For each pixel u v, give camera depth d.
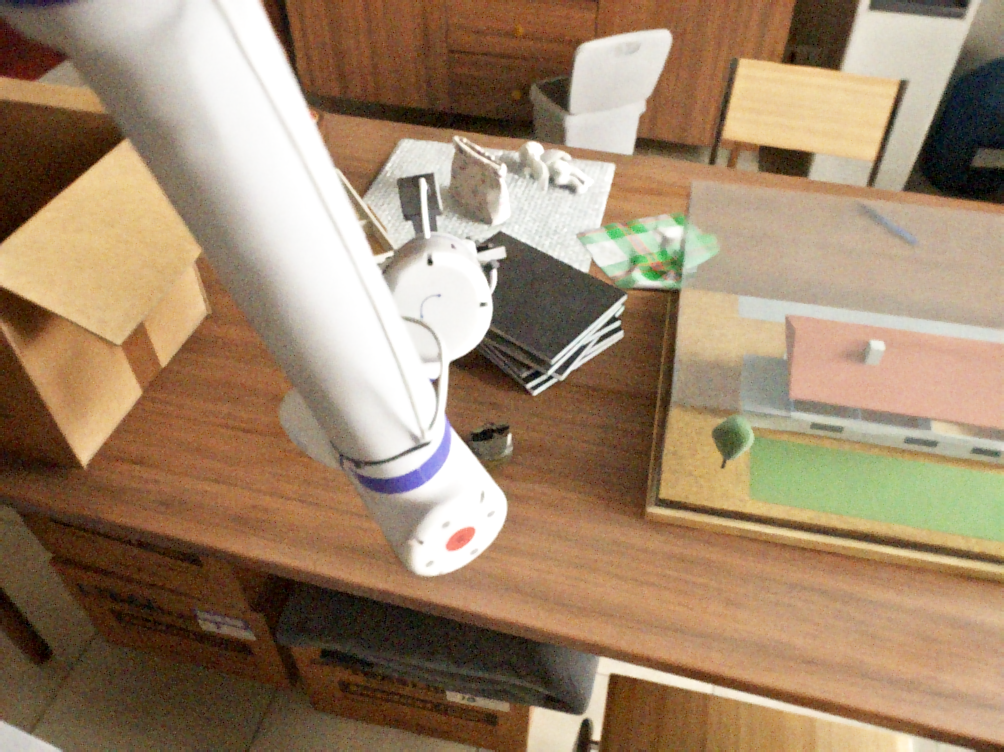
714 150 1.764
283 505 0.924
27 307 0.828
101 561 1.356
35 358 0.852
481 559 0.874
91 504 0.925
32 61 3.452
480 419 1.016
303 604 1.278
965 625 0.820
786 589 0.849
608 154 1.467
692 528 0.902
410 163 1.440
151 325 1.031
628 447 0.984
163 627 1.472
